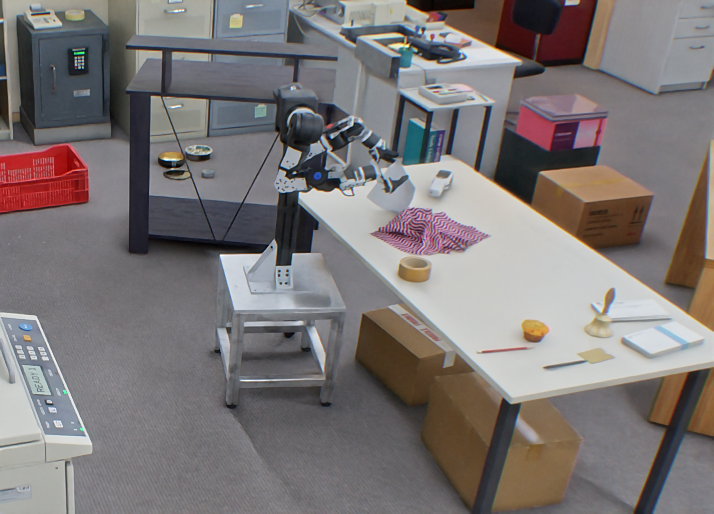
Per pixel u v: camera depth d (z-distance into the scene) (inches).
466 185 158.65
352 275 193.18
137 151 190.50
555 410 135.79
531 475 132.66
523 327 119.09
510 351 117.59
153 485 141.88
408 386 155.79
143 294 188.14
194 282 191.76
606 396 157.87
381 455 146.59
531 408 136.27
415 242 141.75
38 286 191.36
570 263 135.97
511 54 252.51
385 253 139.22
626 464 143.45
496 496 133.98
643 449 146.27
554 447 130.52
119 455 147.73
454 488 139.99
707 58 278.86
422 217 147.57
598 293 128.87
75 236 209.21
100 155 246.89
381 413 155.33
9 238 208.89
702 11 270.01
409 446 148.24
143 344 173.40
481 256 138.07
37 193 218.44
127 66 248.18
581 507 135.92
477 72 216.71
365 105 228.58
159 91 183.68
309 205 152.95
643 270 193.18
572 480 140.78
